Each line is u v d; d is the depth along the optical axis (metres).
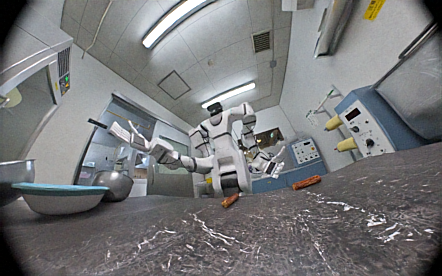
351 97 0.215
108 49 0.449
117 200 0.256
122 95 0.806
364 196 0.054
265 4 0.434
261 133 2.196
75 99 0.321
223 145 0.534
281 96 1.870
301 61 0.819
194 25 0.604
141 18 0.374
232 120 0.584
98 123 0.303
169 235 0.103
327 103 0.723
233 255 0.064
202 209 0.243
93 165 1.863
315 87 0.812
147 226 0.121
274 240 0.073
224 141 0.537
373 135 0.153
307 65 0.763
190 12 0.467
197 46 0.835
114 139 2.335
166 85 1.240
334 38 0.298
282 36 0.745
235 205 0.244
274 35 0.747
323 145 0.981
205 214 0.201
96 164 1.981
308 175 1.019
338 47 0.322
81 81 0.348
